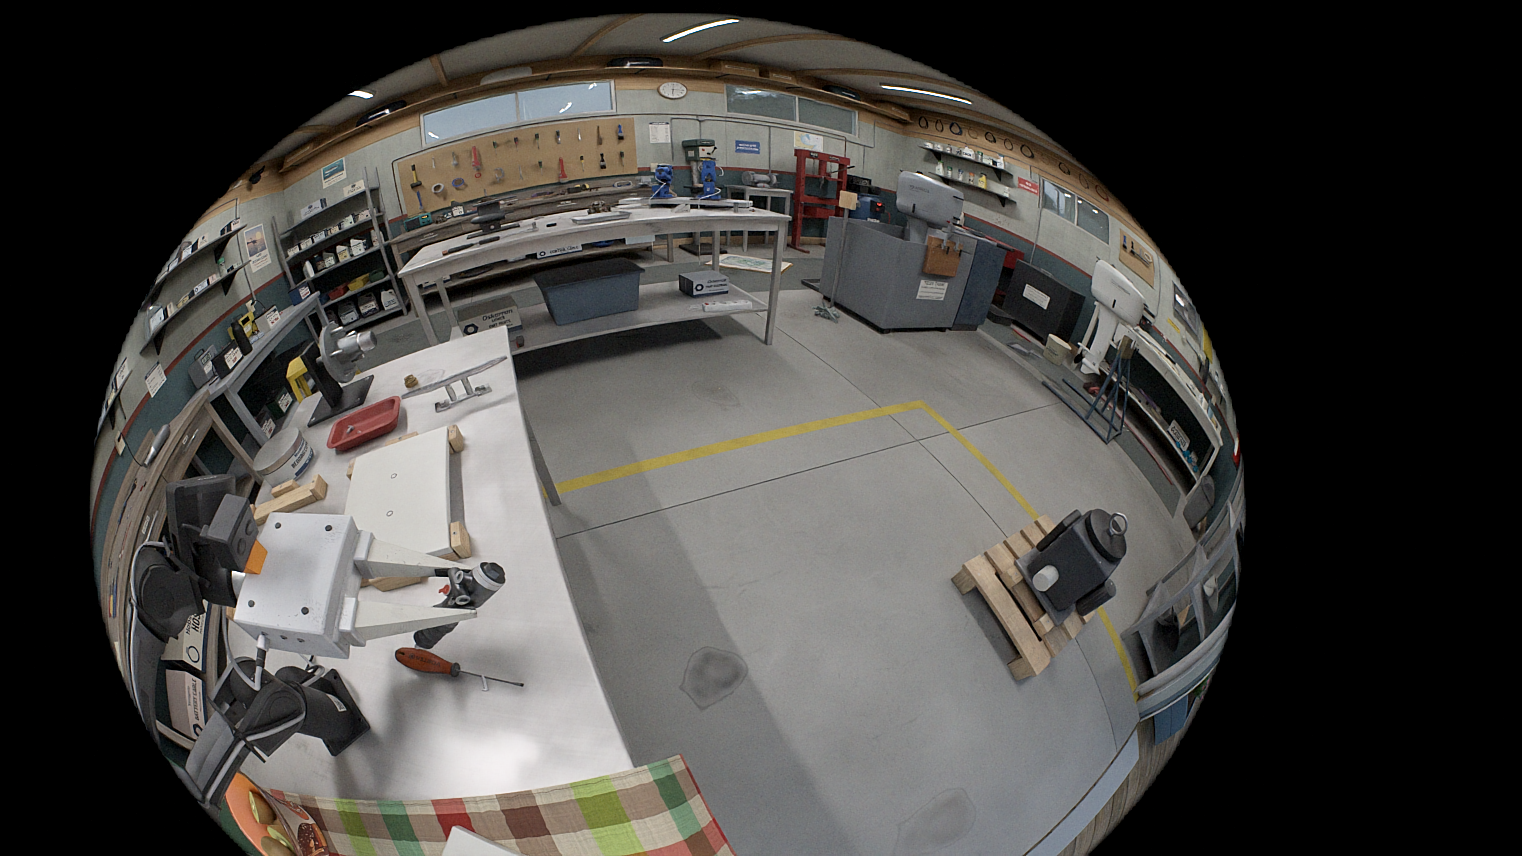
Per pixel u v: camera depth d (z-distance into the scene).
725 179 3.135
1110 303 1.161
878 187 3.104
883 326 2.254
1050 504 1.377
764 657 1.082
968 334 2.483
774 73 1.597
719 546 1.326
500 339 0.842
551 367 2.080
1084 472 1.506
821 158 2.739
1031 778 0.676
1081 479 1.473
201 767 0.082
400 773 0.292
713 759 0.901
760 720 0.965
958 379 2.001
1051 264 2.207
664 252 3.638
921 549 1.279
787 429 1.682
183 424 0.751
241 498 0.173
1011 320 2.716
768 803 0.807
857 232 1.961
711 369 1.997
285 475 0.556
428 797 0.279
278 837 0.128
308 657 0.369
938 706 0.926
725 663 1.077
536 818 0.276
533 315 2.037
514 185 2.616
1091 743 0.663
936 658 1.026
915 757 0.836
